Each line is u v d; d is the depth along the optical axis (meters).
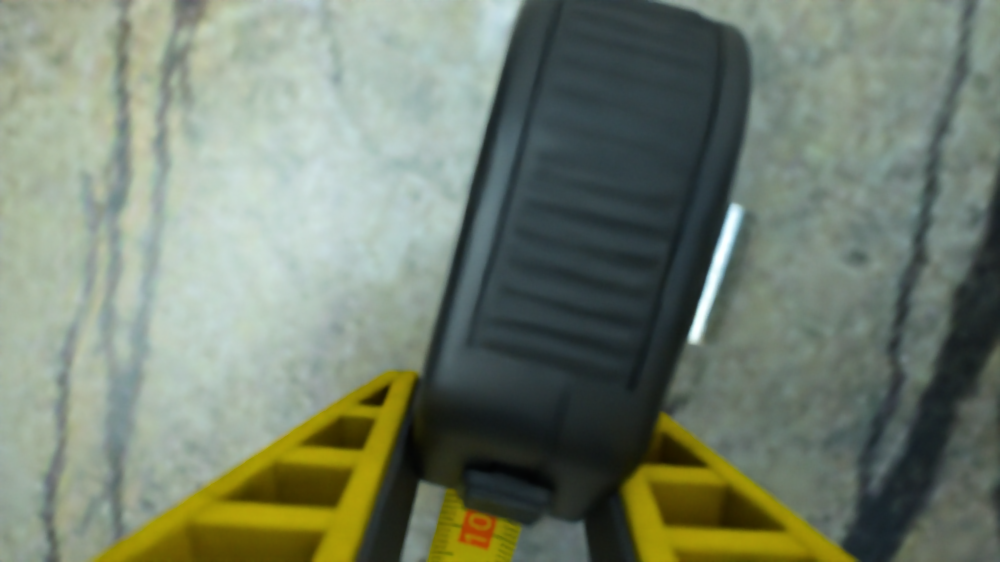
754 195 0.109
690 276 0.061
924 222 0.108
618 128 0.059
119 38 0.112
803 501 0.116
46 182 0.116
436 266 0.114
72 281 0.118
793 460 0.115
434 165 0.111
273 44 0.110
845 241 0.109
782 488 0.116
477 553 0.113
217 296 0.117
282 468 0.074
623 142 0.059
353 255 0.114
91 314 0.119
